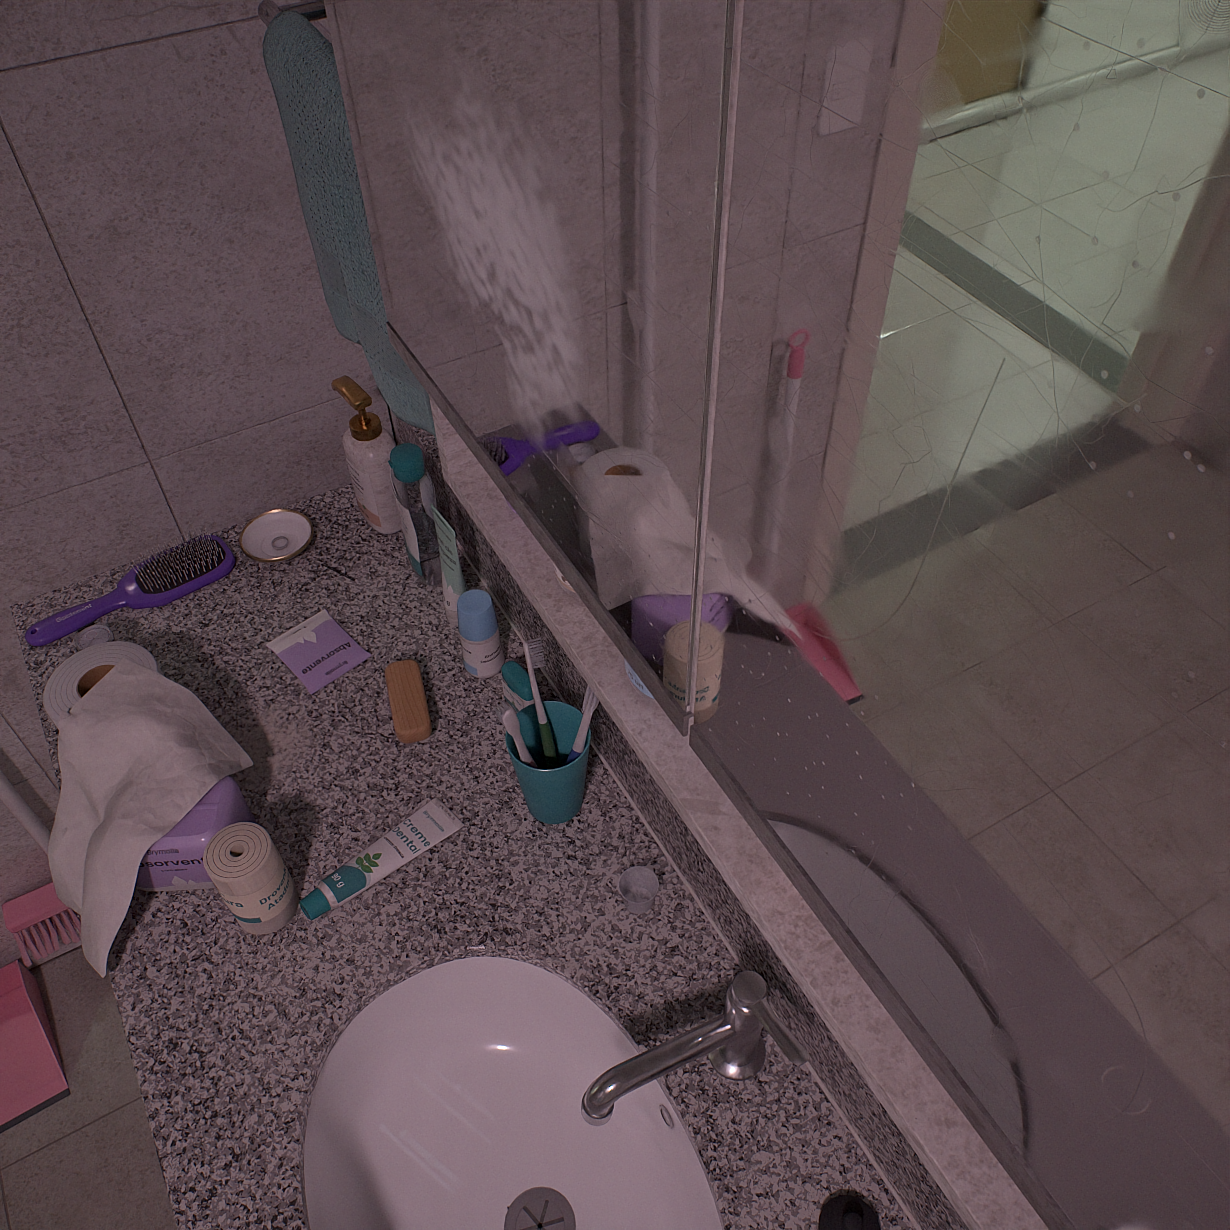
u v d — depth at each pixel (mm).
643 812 1024
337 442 1426
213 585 1239
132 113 1048
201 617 1207
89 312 1153
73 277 1121
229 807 953
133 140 1064
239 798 975
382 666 1158
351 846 1016
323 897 955
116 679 1023
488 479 777
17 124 1006
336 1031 910
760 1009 779
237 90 1082
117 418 1249
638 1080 777
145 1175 1613
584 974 932
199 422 1305
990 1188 470
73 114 1024
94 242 1109
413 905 976
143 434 1278
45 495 1270
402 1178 962
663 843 1005
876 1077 502
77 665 1037
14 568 1310
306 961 943
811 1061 872
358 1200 935
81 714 995
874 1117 795
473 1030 1028
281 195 1174
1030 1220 462
